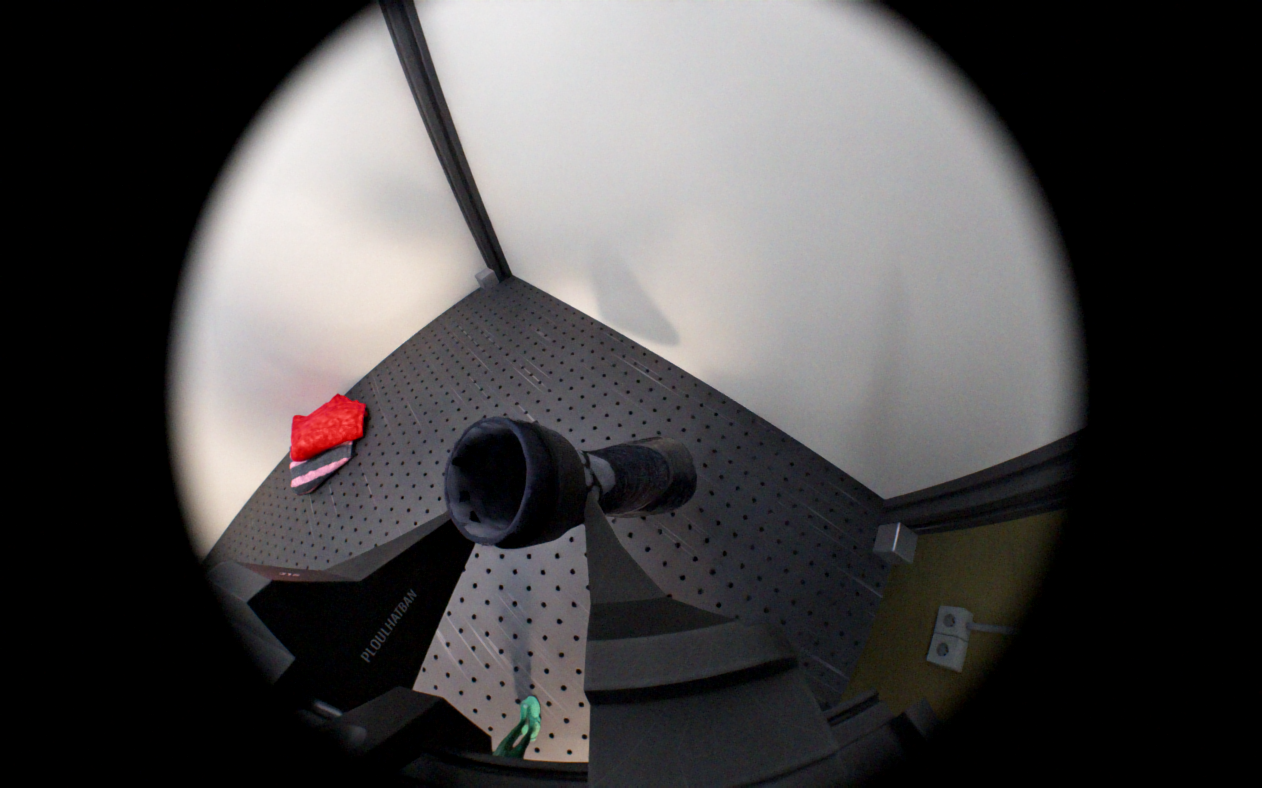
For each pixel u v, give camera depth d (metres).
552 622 0.222
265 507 0.265
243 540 0.224
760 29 0.079
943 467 0.176
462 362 0.426
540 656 0.202
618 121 0.178
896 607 0.556
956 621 0.328
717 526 0.271
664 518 0.280
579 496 0.090
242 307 0.195
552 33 0.133
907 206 0.100
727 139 0.144
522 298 0.517
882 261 0.132
